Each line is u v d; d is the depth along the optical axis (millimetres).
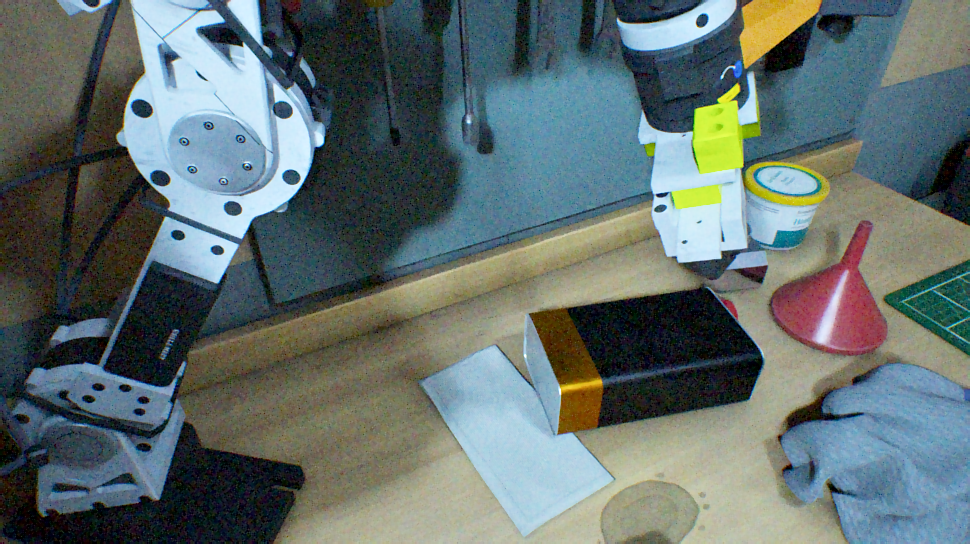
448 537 473
